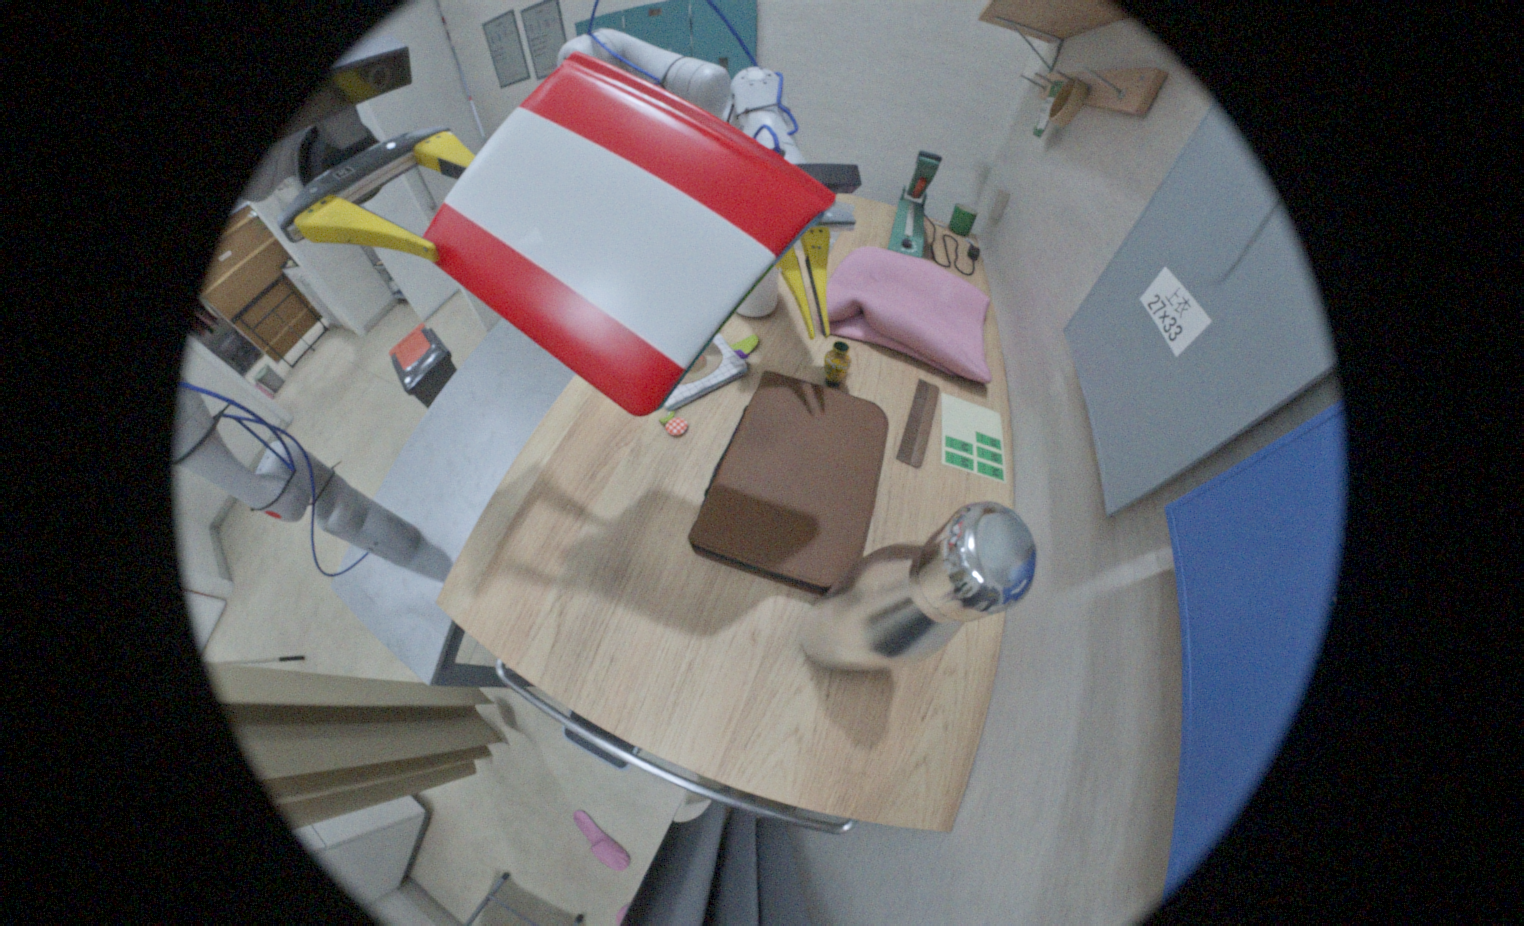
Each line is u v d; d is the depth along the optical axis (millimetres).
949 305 644
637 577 401
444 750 556
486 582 382
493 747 857
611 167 143
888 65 675
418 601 462
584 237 152
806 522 388
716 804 675
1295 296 65
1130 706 151
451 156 145
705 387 519
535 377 718
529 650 347
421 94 731
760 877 455
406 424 1536
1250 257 89
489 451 621
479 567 390
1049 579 320
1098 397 261
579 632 365
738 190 156
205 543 858
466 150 151
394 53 80
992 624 375
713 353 542
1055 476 368
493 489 581
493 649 342
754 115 308
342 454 1424
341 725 356
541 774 839
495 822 713
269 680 249
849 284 639
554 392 695
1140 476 189
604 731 876
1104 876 92
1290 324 70
